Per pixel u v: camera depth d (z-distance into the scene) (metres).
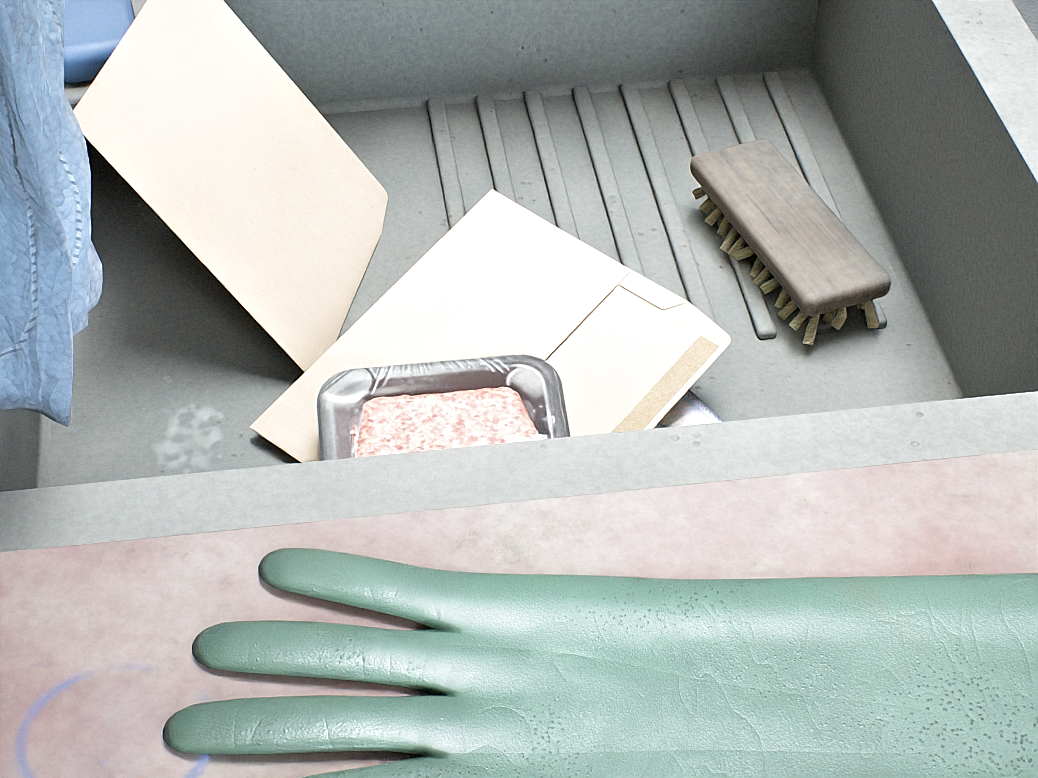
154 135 1.078
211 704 0.641
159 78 1.099
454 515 0.713
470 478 0.808
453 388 1.057
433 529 0.708
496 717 0.637
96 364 1.137
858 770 0.621
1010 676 0.650
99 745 0.635
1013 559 0.696
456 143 1.305
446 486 0.804
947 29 1.077
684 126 1.312
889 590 0.679
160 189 1.066
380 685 0.653
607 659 0.657
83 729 0.640
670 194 1.251
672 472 0.810
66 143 0.810
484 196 1.157
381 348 1.100
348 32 1.299
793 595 0.677
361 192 1.226
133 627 0.673
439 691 0.648
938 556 0.697
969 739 0.630
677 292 1.185
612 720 0.637
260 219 1.130
